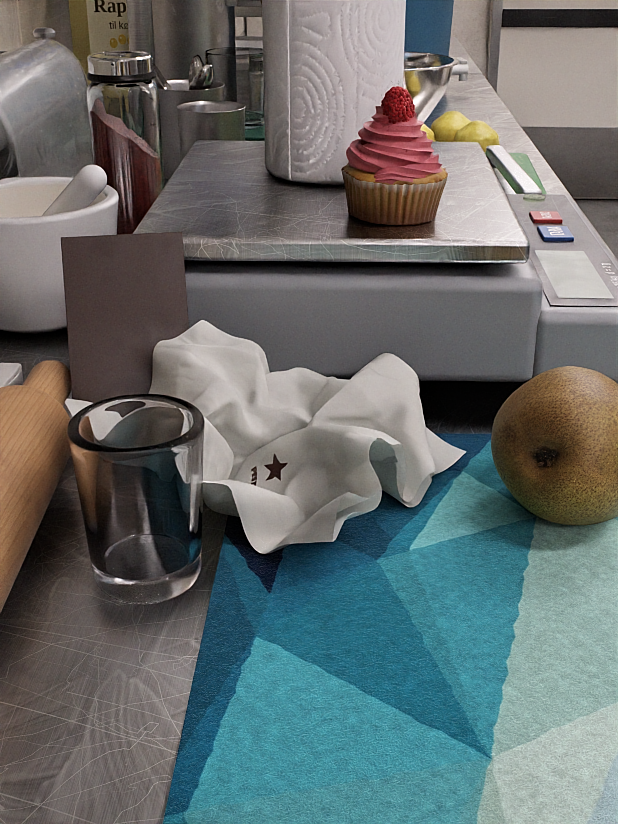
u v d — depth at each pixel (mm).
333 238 635
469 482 575
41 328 768
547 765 386
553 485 493
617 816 364
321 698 419
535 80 4491
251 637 454
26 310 755
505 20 4390
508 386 698
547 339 649
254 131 1363
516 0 4362
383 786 377
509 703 416
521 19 4386
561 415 492
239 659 441
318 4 697
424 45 1663
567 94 4510
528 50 4442
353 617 466
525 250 631
